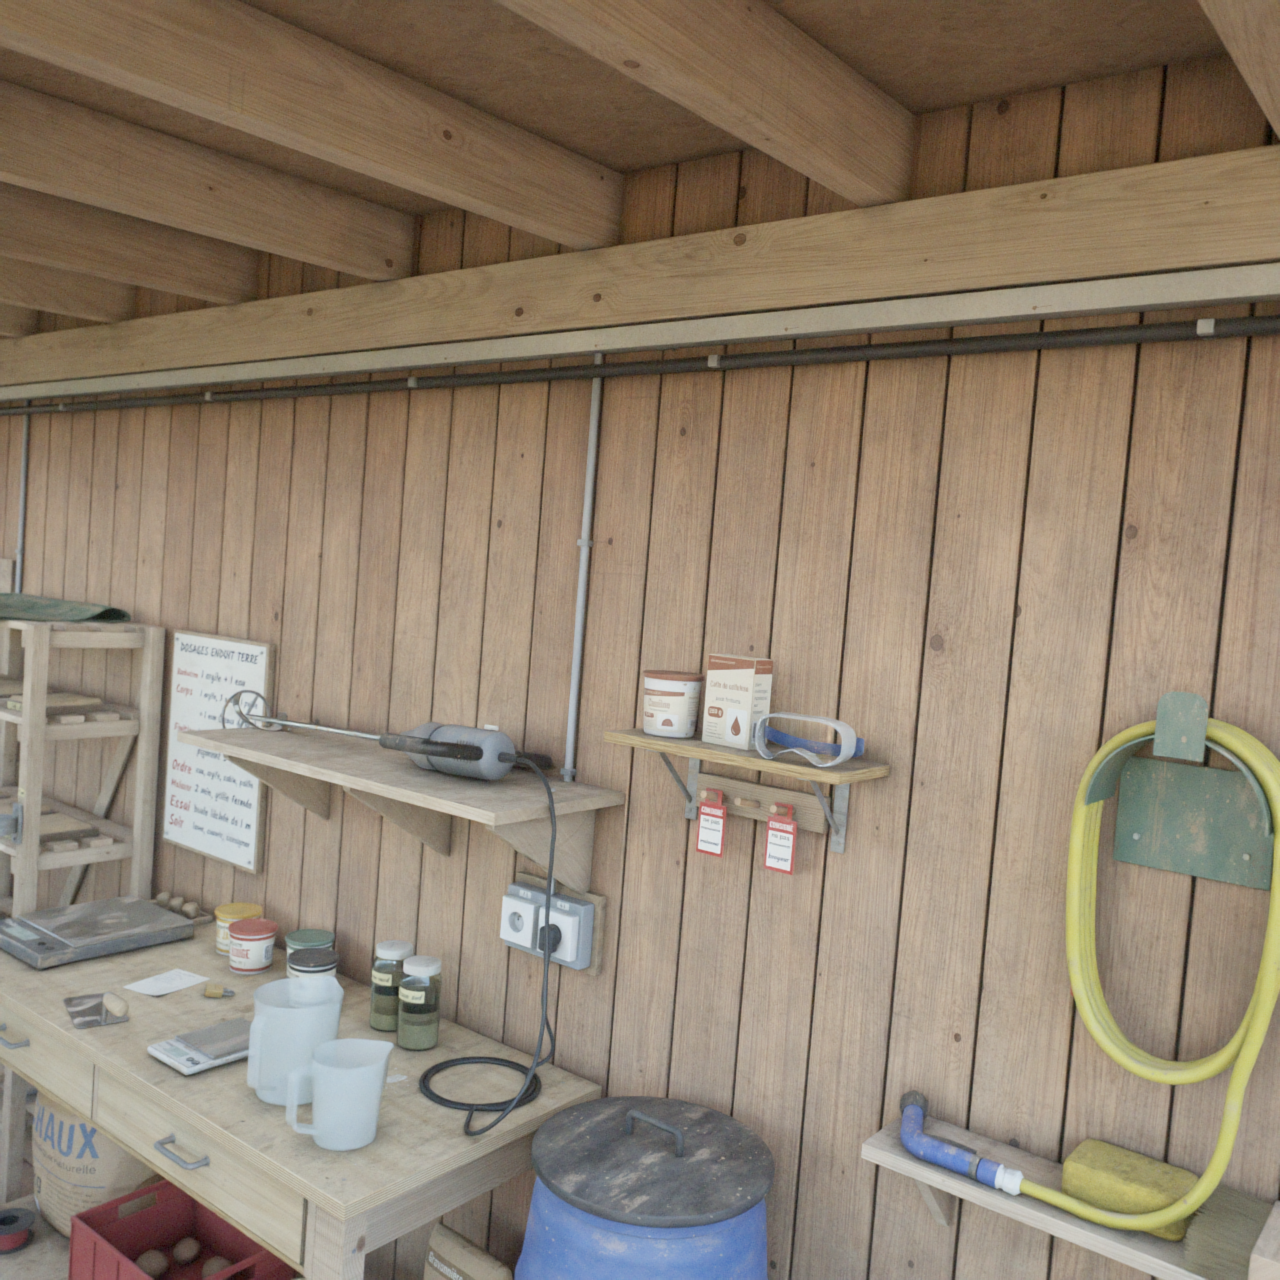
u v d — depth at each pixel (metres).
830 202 1.931
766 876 2.000
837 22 1.530
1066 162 1.692
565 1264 1.694
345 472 2.715
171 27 1.485
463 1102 2.087
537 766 2.234
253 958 2.637
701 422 2.089
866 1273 1.883
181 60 1.500
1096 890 1.660
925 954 1.820
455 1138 1.953
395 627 2.601
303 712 2.808
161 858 3.200
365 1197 1.756
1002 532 1.748
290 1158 1.847
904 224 1.799
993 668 1.755
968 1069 1.776
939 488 1.812
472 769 2.142
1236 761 1.432
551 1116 2.088
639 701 2.172
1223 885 1.558
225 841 2.969
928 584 1.828
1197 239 1.541
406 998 2.285
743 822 2.029
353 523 2.695
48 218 2.528
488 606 2.421
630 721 2.186
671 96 1.435
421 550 2.549
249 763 2.558
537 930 2.250
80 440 3.495
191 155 2.147
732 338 2.002
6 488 3.802
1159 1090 1.606
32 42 1.371
